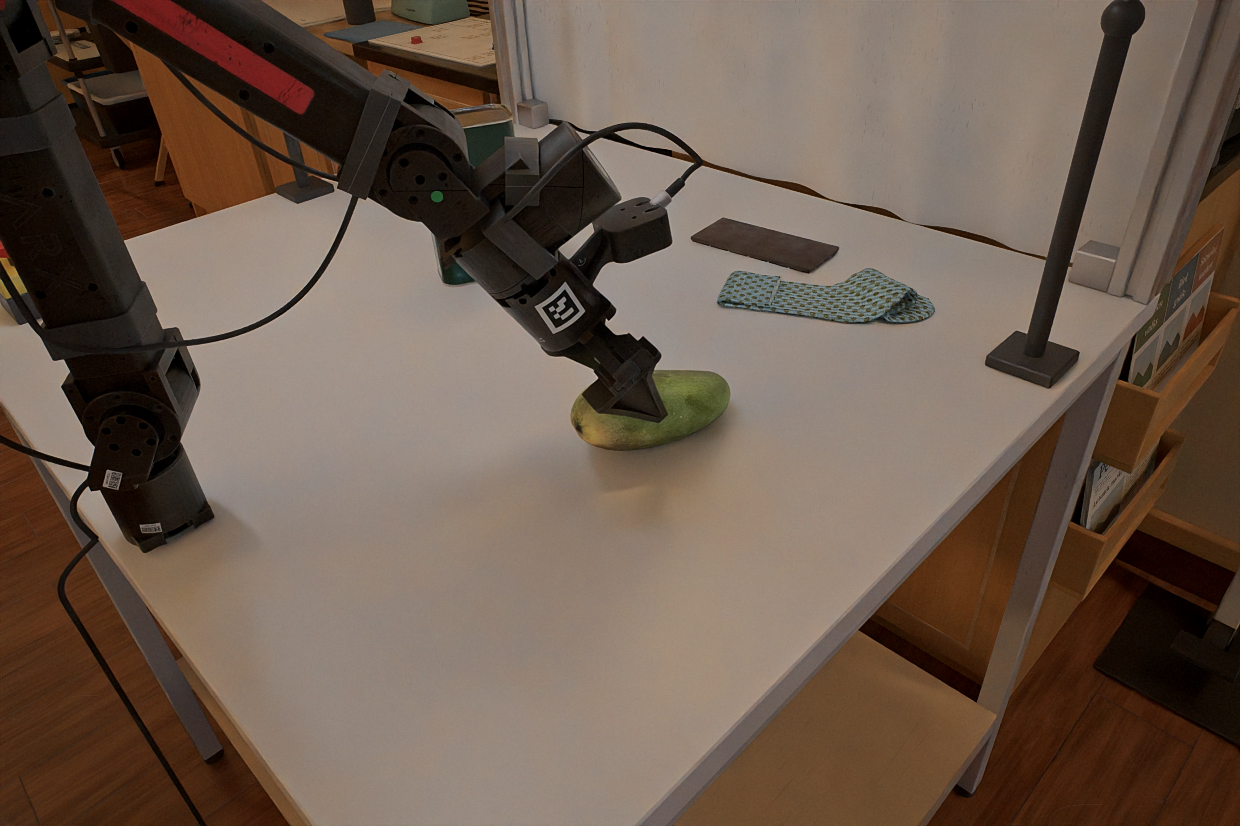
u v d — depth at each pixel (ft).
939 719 4.084
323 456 2.339
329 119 1.620
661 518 2.073
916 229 3.366
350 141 1.650
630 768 1.539
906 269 3.089
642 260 3.252
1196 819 4.388
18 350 2.905
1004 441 2.255
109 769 4.913
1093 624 5.430
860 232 3.368
